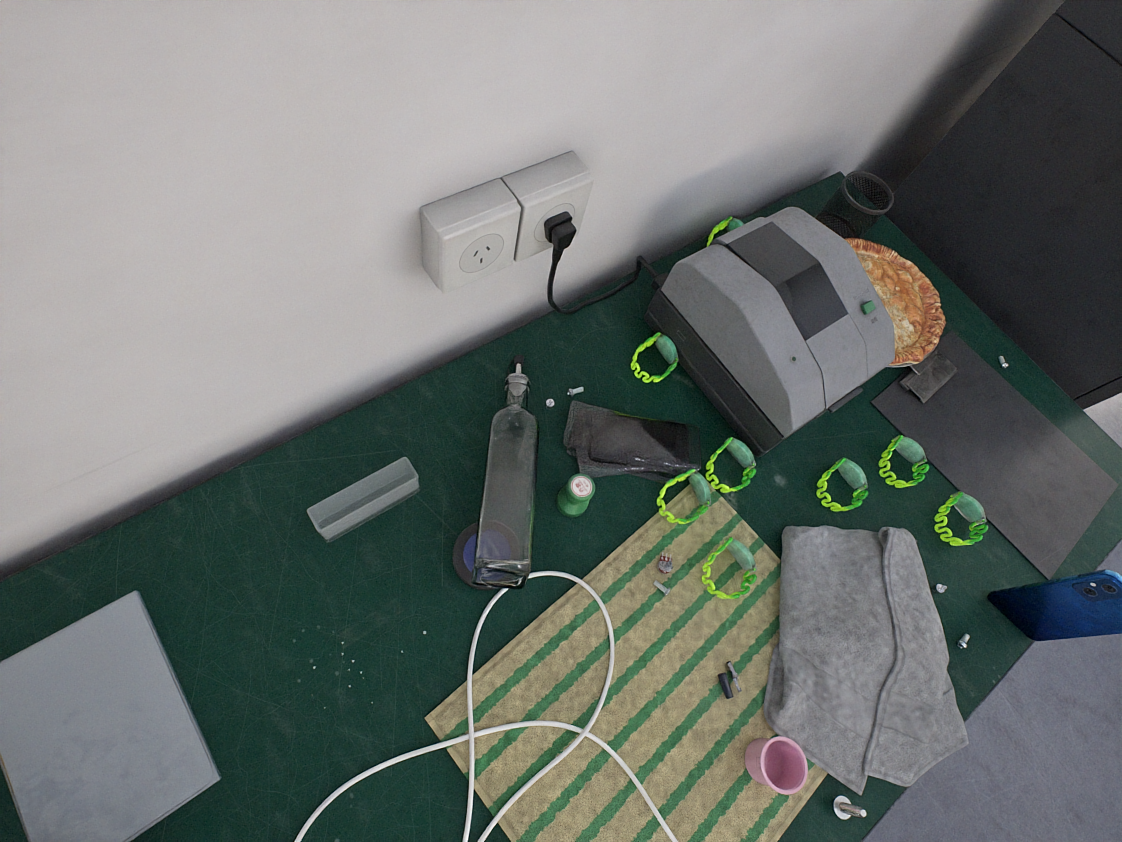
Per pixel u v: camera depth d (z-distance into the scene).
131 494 0.639
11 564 0.615
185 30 0.321
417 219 0.551
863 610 0.680
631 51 0.537
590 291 0.910
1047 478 0.855
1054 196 0.914
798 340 0.695
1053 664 1.602
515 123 0.525
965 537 0.794
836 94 0.855
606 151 0.639
